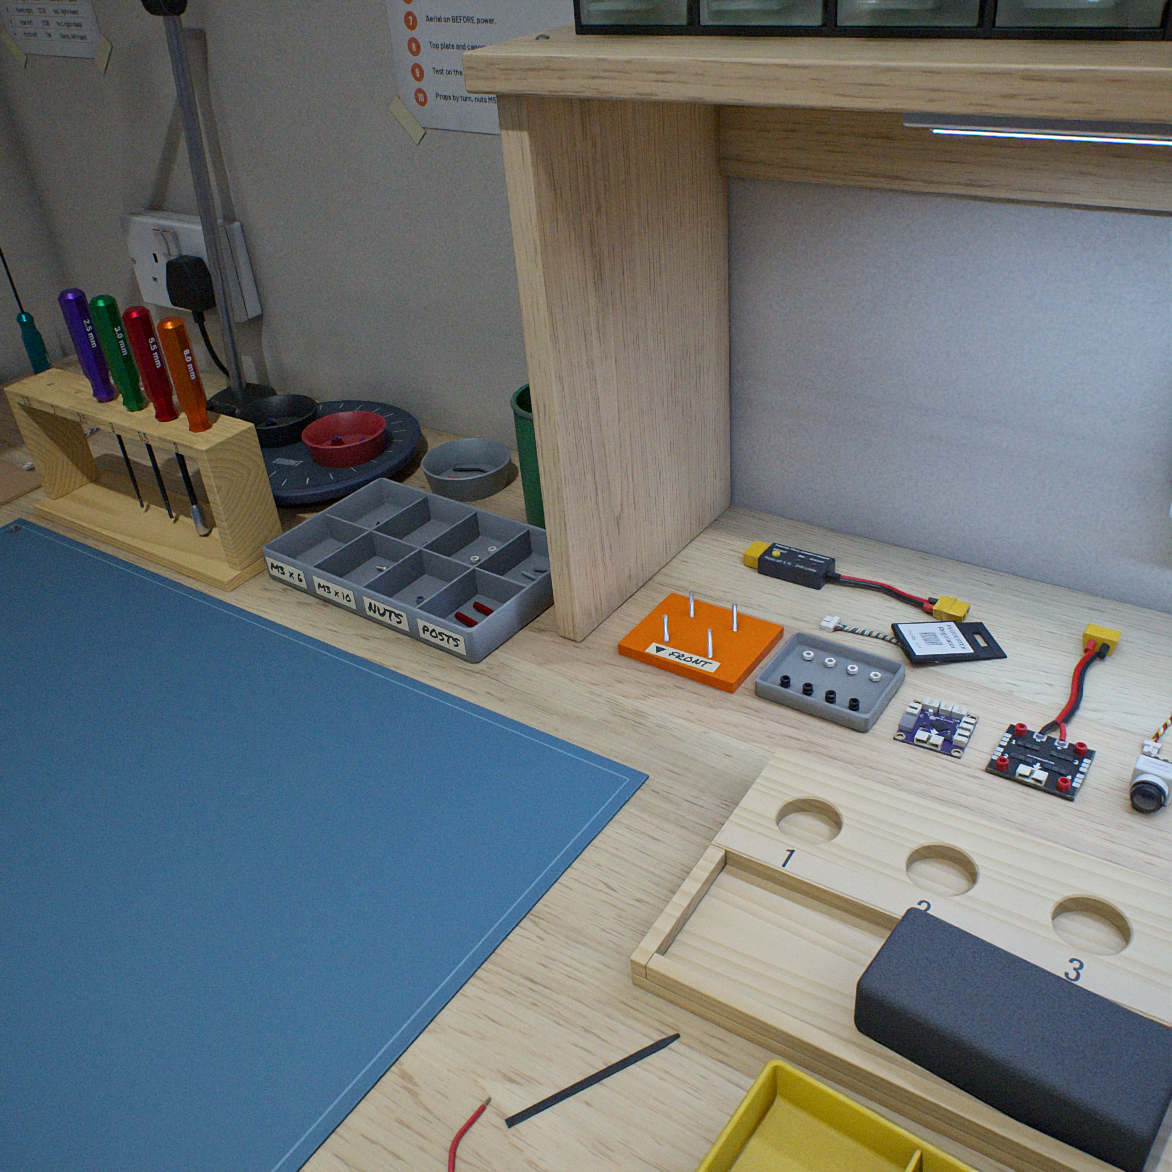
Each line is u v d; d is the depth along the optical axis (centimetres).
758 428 78.9
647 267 65.4
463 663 69.7
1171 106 37.3
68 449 90.8
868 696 63.5
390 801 59.6
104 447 101.3
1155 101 37.4
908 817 53.5
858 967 47.9
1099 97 38.3
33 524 89.5
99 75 101.6
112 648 73.9
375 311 95.9
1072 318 62.9
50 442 89.3
